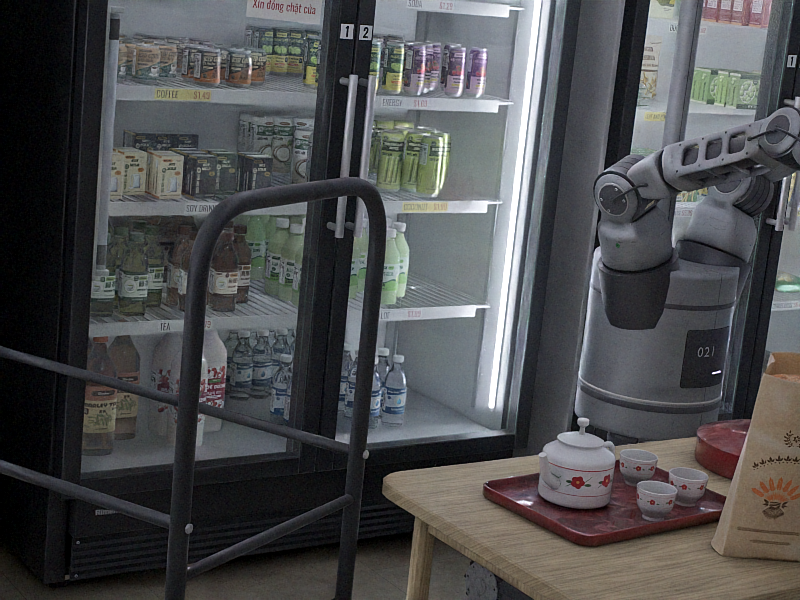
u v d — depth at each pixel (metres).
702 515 2.623
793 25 4.628
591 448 2.627
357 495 2.667
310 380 4.012
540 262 4.337
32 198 3.774
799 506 2.472
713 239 3.782
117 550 3.855
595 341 3.767
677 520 2.586
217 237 2.176
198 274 2.164
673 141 3.737
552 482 2.608
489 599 3.988
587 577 2.357
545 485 2.645
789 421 2.417
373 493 4.246
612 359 3.724
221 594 3.977
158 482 3.839
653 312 3.646
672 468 2.730
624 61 4.337
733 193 3.795
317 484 4.138
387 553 4.357
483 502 2.636
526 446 4.468
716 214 3.790
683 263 3.751
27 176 3.796
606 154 4.413
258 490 4.040
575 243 4.534
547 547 2.462
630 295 3.635
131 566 3.892
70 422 3.672
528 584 2.358
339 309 4.010
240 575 4.107
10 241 3.912
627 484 2.789
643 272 3.616
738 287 3.800
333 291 3.989
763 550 2.496
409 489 2.663
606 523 2.581
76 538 3.790
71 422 3.673
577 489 2.613
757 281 4.799
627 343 3.694
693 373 3.694
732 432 2.938
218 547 4.019
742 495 2.472
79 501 3.767
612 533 2.495
